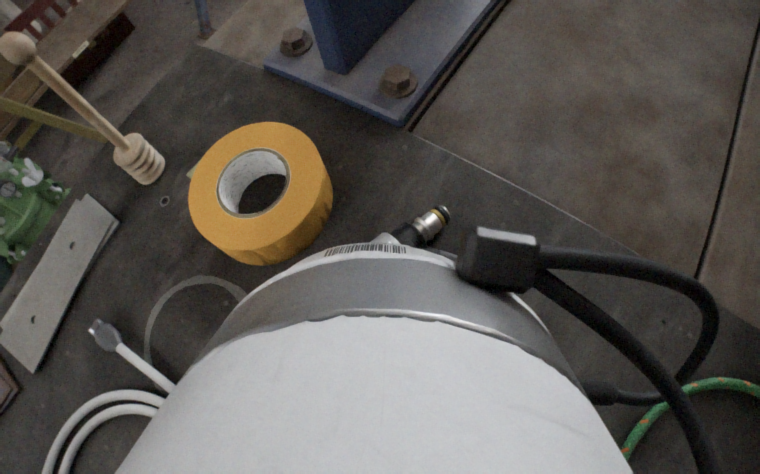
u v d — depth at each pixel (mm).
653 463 154
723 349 166
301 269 72
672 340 170
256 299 66
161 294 200
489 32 240
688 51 227
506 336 52
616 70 225
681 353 168
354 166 213
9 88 1013
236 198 209
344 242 200
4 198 868
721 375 162
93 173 231
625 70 224
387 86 215
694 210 192
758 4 238
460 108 223
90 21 1177
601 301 180
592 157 207
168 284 201
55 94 1513
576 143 210
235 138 198
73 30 1174
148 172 215
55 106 1486
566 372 54
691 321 172
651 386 165
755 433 151
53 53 1146
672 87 218
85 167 1346
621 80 222
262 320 55
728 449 151
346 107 226
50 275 206
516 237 65
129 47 1543
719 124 208
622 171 203
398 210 203
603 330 67
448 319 51
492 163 210
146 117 240
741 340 166
